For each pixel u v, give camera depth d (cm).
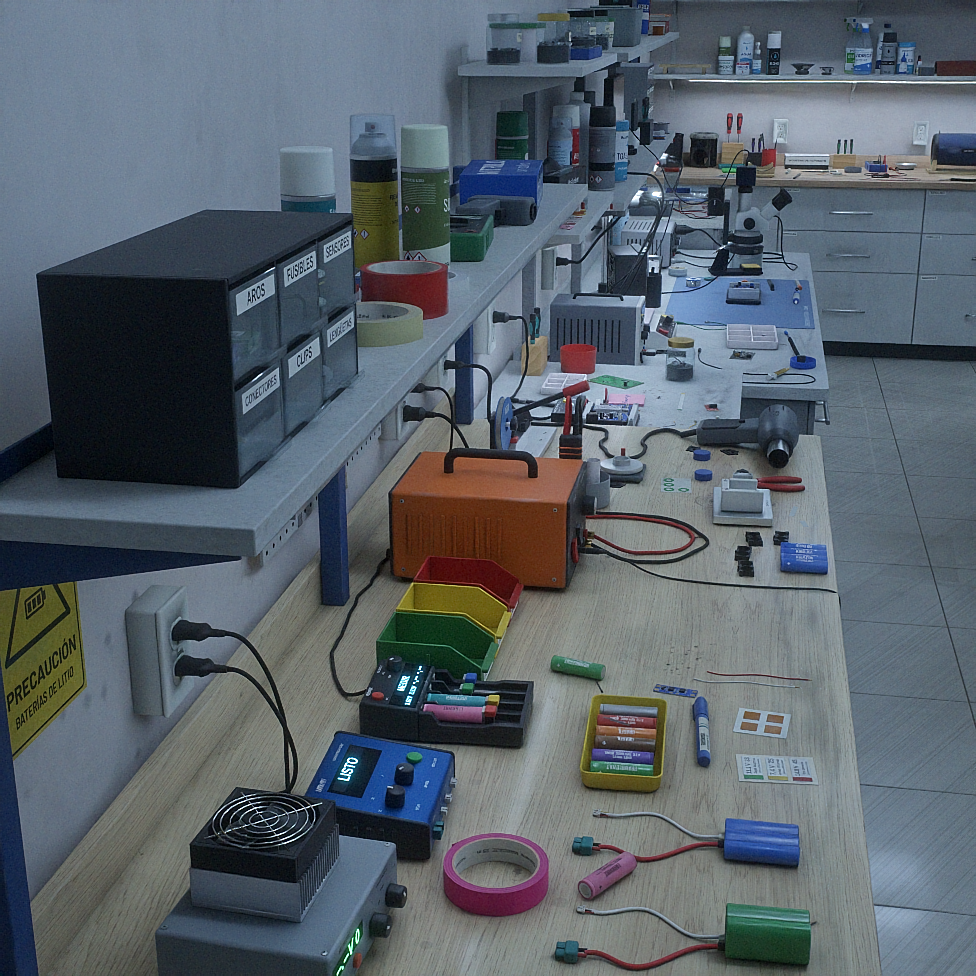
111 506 95.4
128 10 133.1
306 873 116.3
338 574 189.9
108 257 102.1
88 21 125.4
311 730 159.1
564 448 209.4
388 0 223.3
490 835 134.9
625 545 212.4
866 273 682.1
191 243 107.9
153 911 127.8
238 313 96.5
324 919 116.4
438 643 175.5
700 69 723.2
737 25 713.5
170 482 99.5
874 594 422.5
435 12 255.1
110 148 130.9
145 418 98.3
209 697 153.7
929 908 277.5
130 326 96.3
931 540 464.3
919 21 698.1
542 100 383.6
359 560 207.0
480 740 155.1
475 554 195.0
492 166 231.6
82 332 97.1
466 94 271.0
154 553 95.8
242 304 97.2
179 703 144.9
